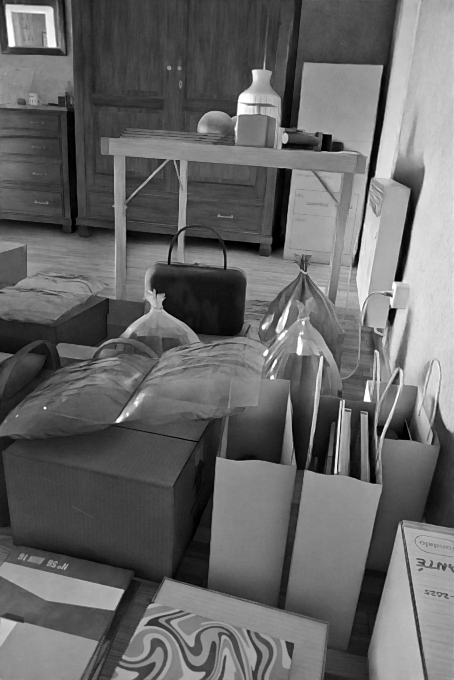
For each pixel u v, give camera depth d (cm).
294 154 142.8
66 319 115.5
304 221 326.4
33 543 86.8
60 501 81.8
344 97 297.4
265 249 341.5
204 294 137.0
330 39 341.3
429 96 149.4
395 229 151.3
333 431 83.6
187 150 148.3
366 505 64.7
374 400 101.1
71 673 64.9
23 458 80.7
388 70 325.5
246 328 150.5
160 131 153.8
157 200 345.3
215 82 312.6
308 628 68.5
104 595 76.8
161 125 328.4
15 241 337.4
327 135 153.2
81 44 320.4
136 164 340.0
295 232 330.0
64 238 358.2
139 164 339.6
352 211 318.4
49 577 79.2
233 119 194.5
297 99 358.3
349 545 67.5
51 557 83.0
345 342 196.8
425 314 115.5
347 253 327.9
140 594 80.7
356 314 232.7
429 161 135.8
